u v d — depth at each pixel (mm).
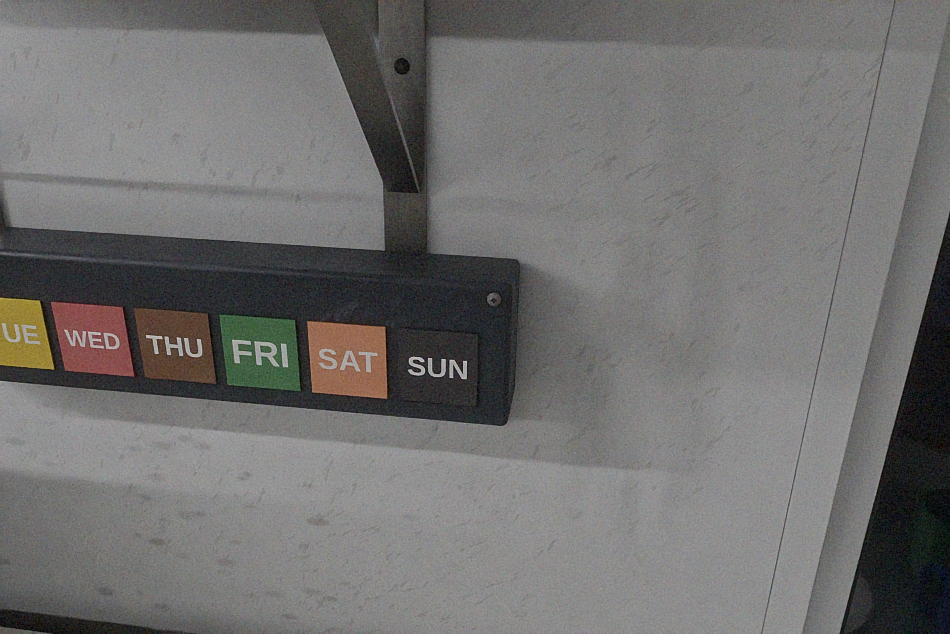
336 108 450
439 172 456
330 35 333
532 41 421
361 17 321
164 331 464
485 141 445
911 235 454
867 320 453
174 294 455
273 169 470
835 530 536
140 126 471
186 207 488
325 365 457
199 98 459
